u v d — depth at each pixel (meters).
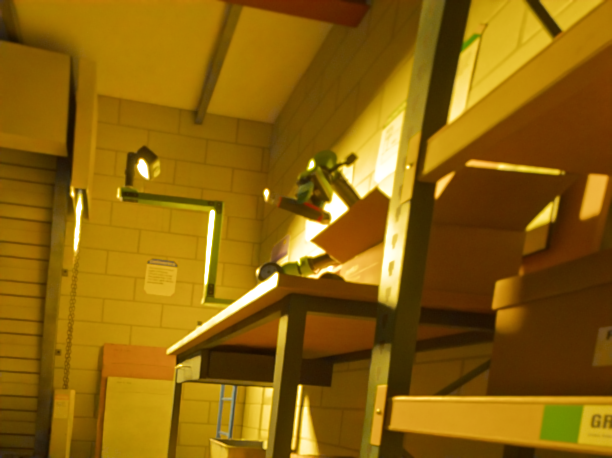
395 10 1.758
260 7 1.956
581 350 0.482
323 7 1.945
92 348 2.951
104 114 2.848
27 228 2.794
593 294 0.476
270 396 2.664
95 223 2.892
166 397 2.937
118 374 2.935
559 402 0.408
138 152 1.296
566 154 0.622
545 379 0.516
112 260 2.924
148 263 2.958
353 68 2.019
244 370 1.666
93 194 2.875
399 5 1.738
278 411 0.872
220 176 2.985
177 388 2.154
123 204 2.908
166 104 2.882
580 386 0.479
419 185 0.635
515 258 0.901
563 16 1.089
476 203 0.844
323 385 1.716
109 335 2.961
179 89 2.743
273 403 0.897
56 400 2.499
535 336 0.533
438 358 1.337
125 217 2.916
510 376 0.561
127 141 2.880
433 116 0.630
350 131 1.982
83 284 2.910
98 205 2.885
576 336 0.488
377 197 0.881
